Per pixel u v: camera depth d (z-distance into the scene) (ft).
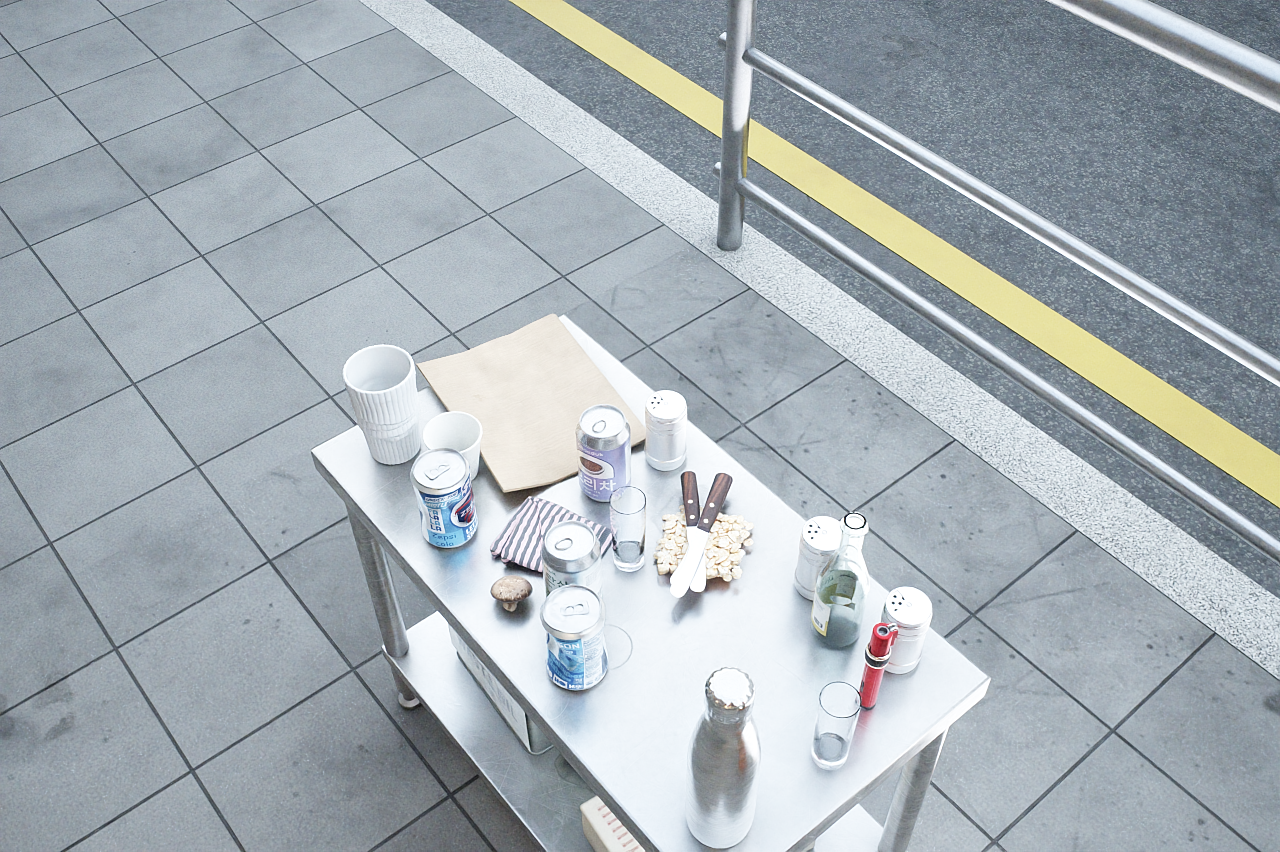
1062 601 7.328
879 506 7.827
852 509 7.812
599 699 4.572
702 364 8.704
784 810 4.273
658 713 4.532
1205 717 6.795
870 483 7.957
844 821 5.843
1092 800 6.468
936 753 4.969
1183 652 7.081
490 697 6.245
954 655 4.694
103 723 6.793
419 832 6.366
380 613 6.187
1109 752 6.656
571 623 4.368
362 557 5.873
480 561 5.004
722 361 8.724
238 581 7.447
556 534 4.602
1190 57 5.743
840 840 5.779
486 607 4.852
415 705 6.822
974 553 7.573
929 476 7.995
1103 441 7.421
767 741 4.453
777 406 8.424
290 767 6.615
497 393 5.624
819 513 7.791
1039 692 6.911
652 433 5.185
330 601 7.347
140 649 7.120
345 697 6.906
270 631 7.204
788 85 8.120
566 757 4.518
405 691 6.710
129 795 6.502
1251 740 6.696
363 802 6.479
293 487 7.949
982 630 7.193
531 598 4.880
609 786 4.336
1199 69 5.748
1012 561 7.530
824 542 4.655
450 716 6.231
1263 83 5.531
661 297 9.187
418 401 5.224
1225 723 6.768
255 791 6.520
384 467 5.347
